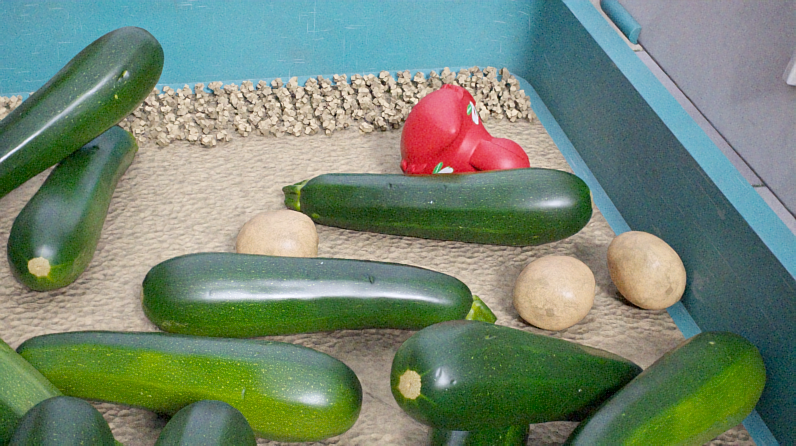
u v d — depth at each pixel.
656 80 0.891
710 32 0.858
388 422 0.719
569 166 0.971
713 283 0.780
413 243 0.874
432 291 0.766
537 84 1.059
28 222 0.788
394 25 1.069
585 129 0.965
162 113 1.017
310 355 0.687
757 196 0.764
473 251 0.868
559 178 0.851
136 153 0.961
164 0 1.020
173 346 0.695
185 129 0.987
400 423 0.719
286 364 0.679
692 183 0.805
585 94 0.964
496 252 0.869
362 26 1.063
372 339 0.783
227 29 1.041
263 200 0.913
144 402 0.696
